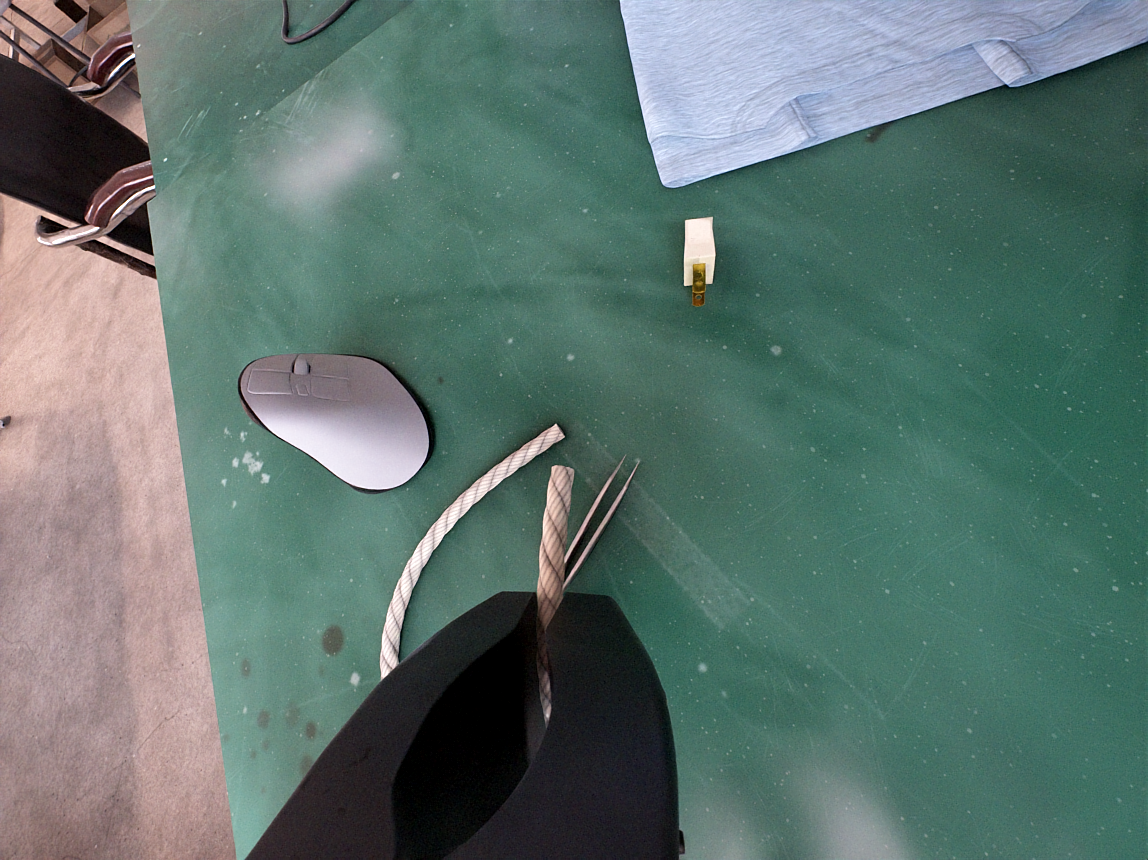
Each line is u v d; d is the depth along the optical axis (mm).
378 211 315
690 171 243
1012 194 198
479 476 231
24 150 798
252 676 234
